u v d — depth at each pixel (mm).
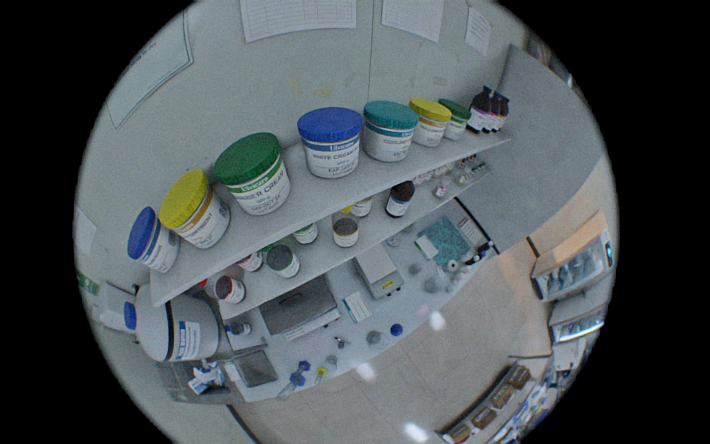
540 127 323
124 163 95
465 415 794
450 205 1171
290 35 142
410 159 331
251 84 194
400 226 597
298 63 202
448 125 357
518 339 1195
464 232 1056
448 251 986
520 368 755
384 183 295
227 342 452
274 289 489
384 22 155
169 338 218
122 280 196
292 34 142
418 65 284
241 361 655
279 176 233
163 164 184
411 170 314
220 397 485
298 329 731
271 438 730
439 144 372
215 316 496
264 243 248
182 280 200
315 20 127
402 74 302
